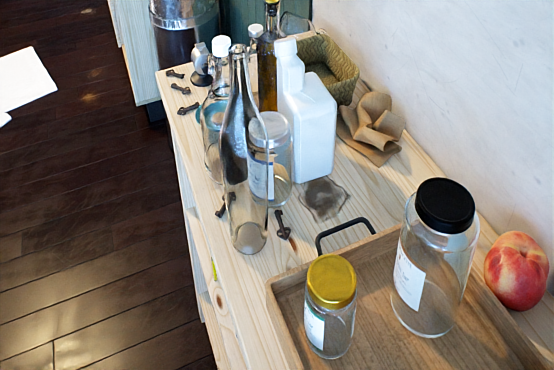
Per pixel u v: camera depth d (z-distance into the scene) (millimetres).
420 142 961
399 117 951
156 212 2000
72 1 3542
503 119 737
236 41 2156
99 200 2064
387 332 668
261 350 666
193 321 1633
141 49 2240
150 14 1942
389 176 899
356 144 966
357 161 933
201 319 1617
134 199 2059
